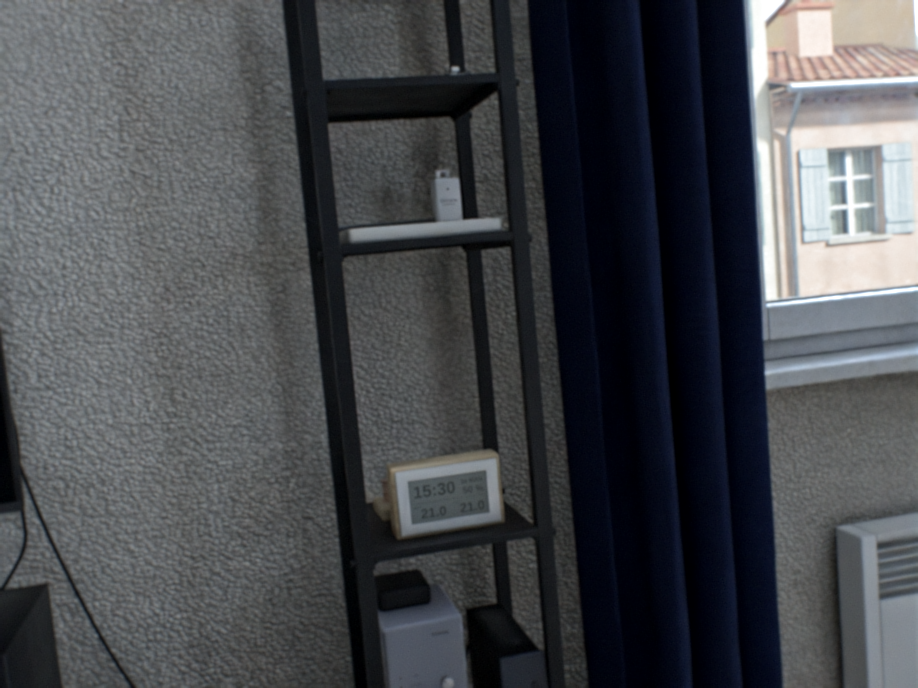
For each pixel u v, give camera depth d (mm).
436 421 1475
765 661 1302
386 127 1422
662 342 1178
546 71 1259
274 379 1409
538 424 1167
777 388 1491
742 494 1287
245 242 1384
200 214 1366
